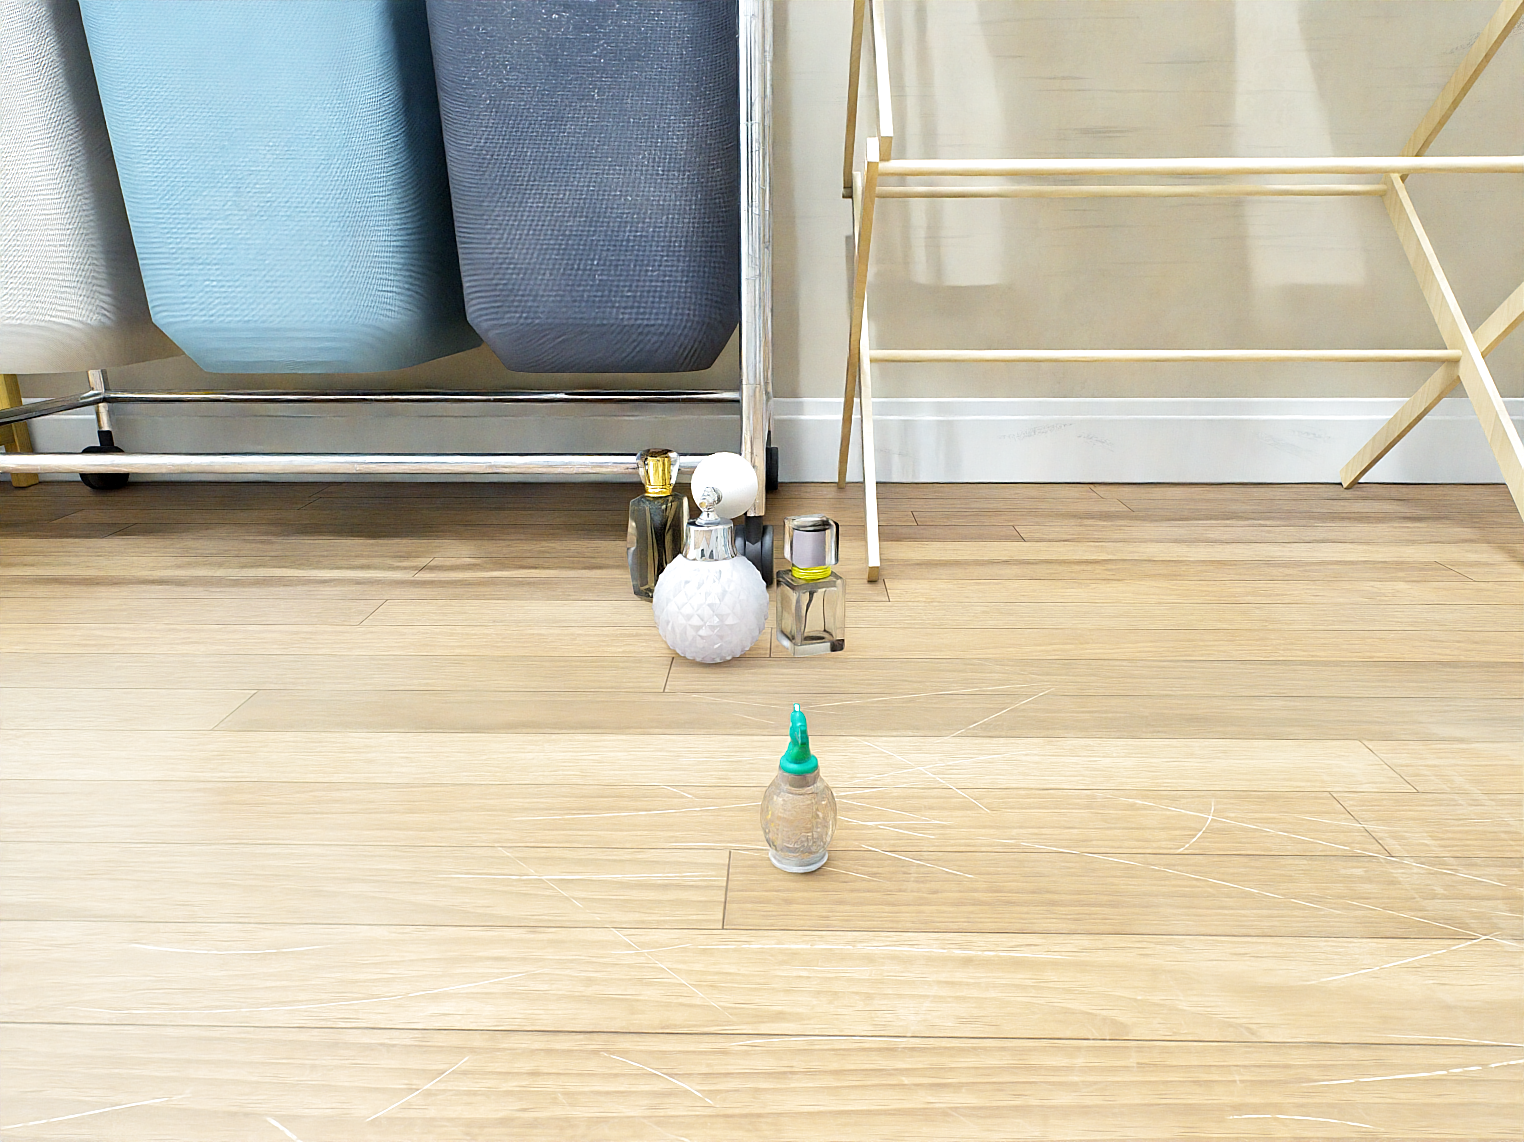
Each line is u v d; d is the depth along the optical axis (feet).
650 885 1.433
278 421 3.865
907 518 3.377
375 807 1.636
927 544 3.079
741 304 2.437
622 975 1.255
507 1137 1.027
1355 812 1.611
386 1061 1.124
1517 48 3.435
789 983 1.241
